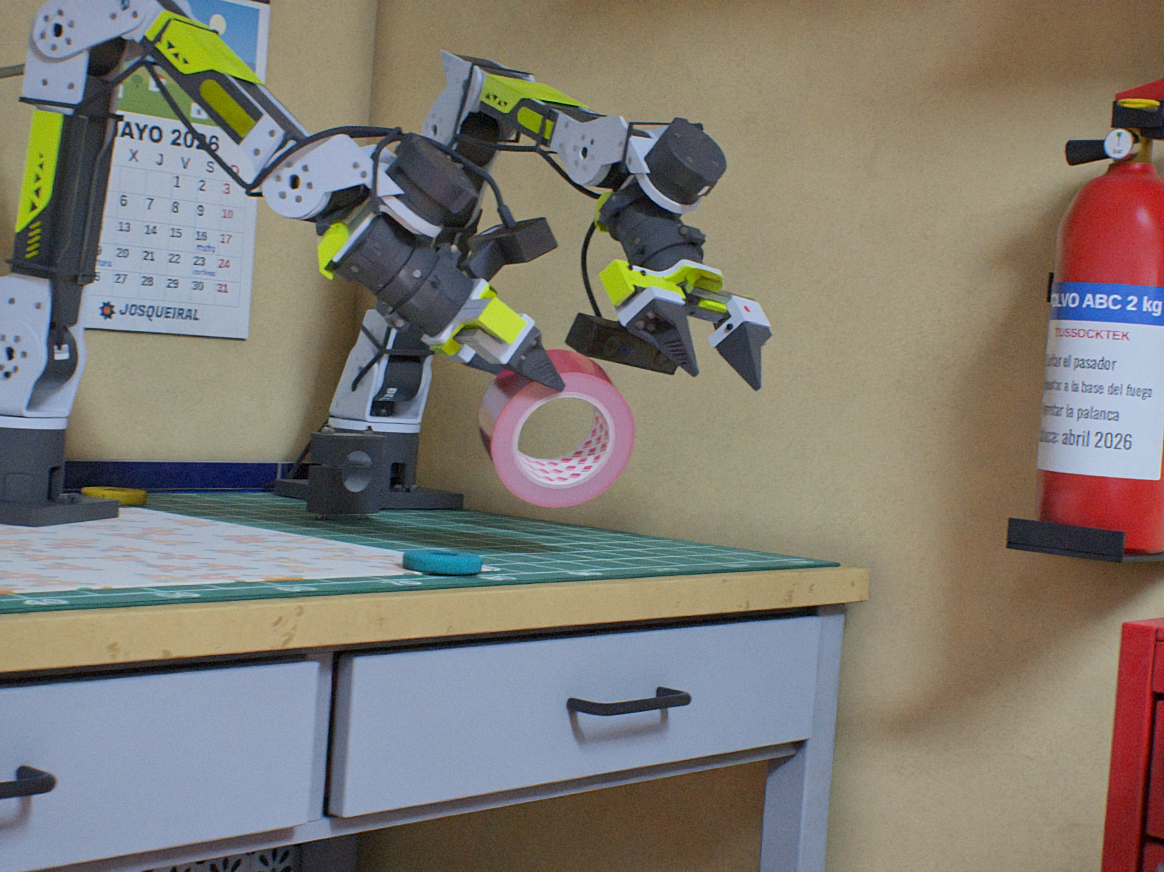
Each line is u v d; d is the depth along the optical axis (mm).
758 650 1758
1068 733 1759
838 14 1919
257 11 2174
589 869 2094
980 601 1815
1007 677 1797
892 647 1871
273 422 2246
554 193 2139
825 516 1919
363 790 1410
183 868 2188
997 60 1812
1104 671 1739
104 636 1218
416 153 1560
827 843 1912
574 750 1580
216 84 1608
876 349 1887
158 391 2123
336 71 2273
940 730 1838
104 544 1550
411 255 1588
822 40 1930
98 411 2068
